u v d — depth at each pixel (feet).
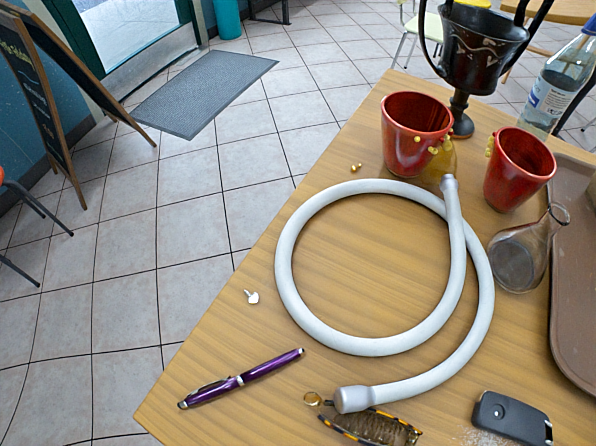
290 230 1.209
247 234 4.146
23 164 4.600
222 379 0.951
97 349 3.276
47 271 3.886
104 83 5.523
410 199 1.343
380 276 1.154
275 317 1.084
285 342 1.034
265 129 5.279
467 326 1.022
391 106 1.307
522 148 1.199
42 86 3.088
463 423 0.832
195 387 0.947
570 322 0.966
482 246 1.198
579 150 1.523
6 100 3.988
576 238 1.173
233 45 7.232
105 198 4.612
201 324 1.074
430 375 0.888
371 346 0.957
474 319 1.033
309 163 4.799
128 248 4.082
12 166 4.430
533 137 1.131
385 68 6.346
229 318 1.085
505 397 0.815
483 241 1.211
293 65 6.466
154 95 6.137
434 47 7.062
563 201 1.295
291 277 1.118
